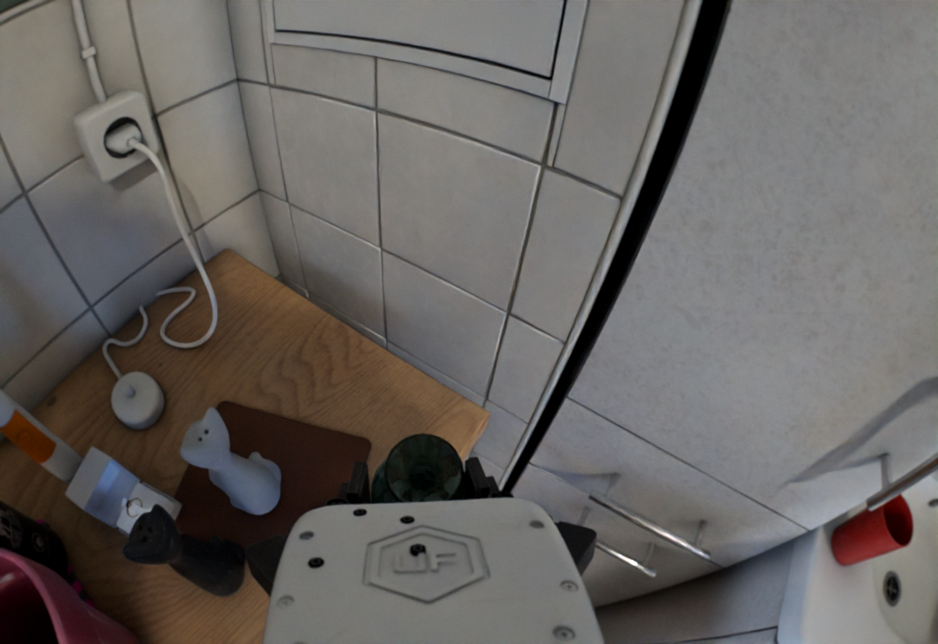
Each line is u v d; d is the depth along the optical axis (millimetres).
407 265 435
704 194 222
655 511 453
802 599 273
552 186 286
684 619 481
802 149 168
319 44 307
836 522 318
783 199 191
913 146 120
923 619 287
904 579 348
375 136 348
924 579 334
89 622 146
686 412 335
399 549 128
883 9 92
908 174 130
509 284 370
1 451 281
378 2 254
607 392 380
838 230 177
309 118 376
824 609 257
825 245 188
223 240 498
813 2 116
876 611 239
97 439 317
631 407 373
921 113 107
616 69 208
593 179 264
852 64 122
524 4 207
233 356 398
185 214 430
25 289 281
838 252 184
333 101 347
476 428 369
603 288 422
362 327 576
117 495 277
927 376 169
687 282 266
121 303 398
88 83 253
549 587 107
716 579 474
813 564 292
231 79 388
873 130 133
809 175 173
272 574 136
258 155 465
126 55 271
